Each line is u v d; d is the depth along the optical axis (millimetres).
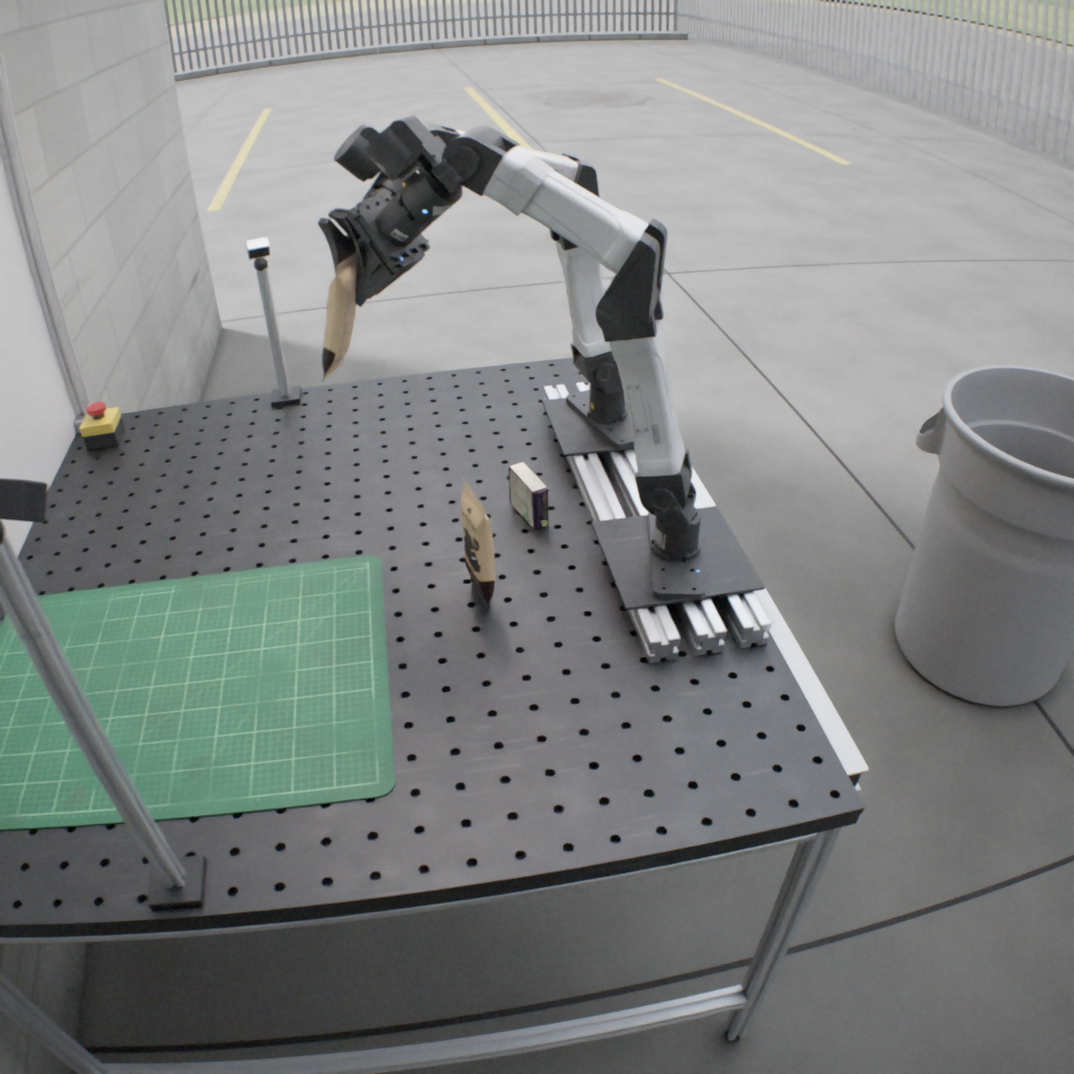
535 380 1755
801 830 913
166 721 1045
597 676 1094
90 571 1301
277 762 992
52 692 652
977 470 1705
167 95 3167
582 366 1433
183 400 3128
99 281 2251
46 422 1520
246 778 973
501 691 1079
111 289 2358
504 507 1399
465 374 1789
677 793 943
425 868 886
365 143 1110
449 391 1730
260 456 1559
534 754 997
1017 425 2004
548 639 1151
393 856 890
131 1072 1161
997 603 1801
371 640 1157
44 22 1789
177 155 3317
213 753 1004
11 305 1387
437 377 1783
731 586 1153
